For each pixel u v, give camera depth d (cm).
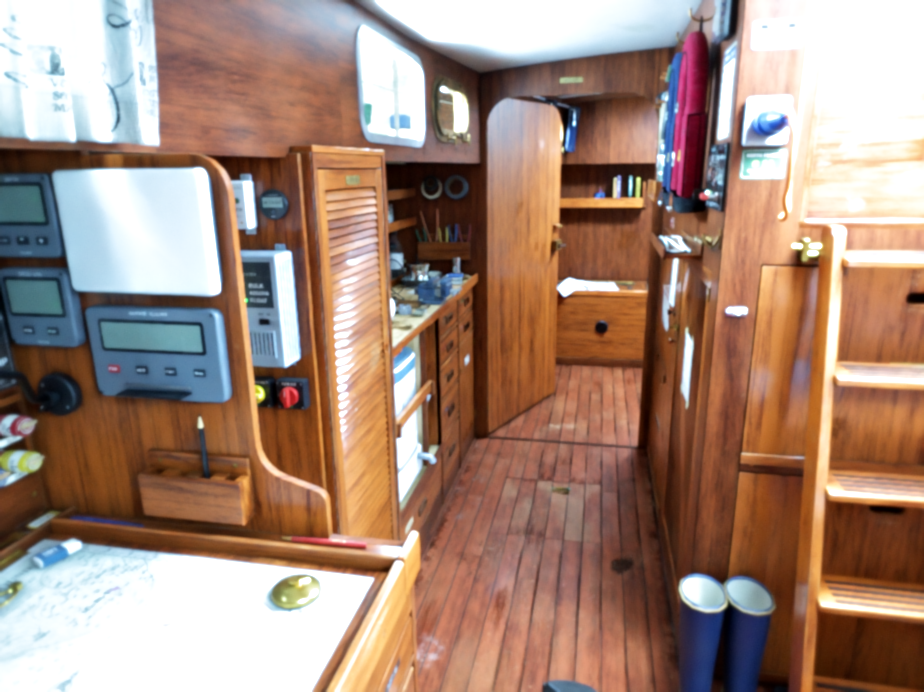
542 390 409.5
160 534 91.6
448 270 335.3
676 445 226.9
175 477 91.0
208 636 73.3
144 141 84.3
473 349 341.6
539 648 199.3
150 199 80.5
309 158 138.1
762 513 170.5
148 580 83.6
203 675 67.6
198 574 84.7
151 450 93.9
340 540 90.8
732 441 167.0
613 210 506.1
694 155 175.1
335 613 76.8
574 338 480.8
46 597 80.6
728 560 177.2
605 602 220.0
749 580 174.1
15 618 76.9
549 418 382.5
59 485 100.1
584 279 525.1
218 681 66.8
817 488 143.0
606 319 472.1
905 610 139.9
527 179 355.6
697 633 165.5
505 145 331.6
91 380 93.5
